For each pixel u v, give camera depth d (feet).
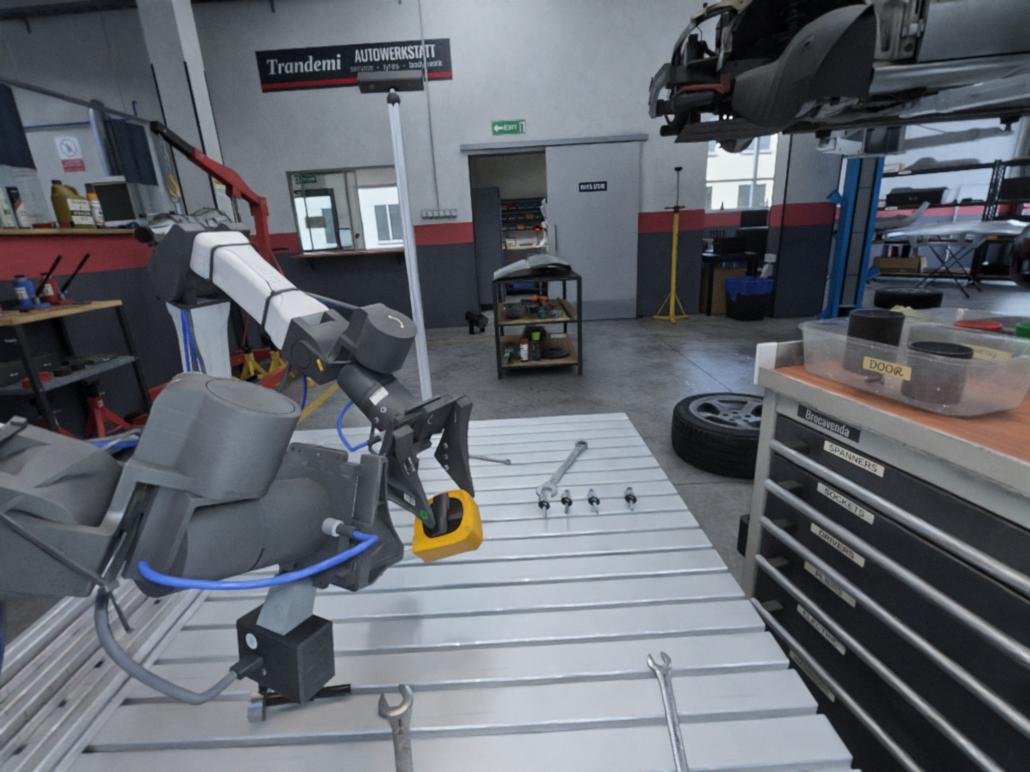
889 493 1.831
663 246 19.040
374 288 19.537
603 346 15.425
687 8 16.564
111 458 0.902
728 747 1.327
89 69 17.088
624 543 2.223
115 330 10.473
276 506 0.988
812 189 16.920
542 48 16.941
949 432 1.617
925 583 1.616
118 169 18.127
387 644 1.737
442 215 18.498
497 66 17.113
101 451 0.833
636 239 18.801
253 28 16.727
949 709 1.689
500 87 17.319
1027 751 1.460
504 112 17.570
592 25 16.725
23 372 7.826
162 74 12.884
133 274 11.050
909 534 1.770
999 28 8.162
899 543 1.813
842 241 16.068
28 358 7.184
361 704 1.514
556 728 1.435
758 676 1.532
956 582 1.622
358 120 17.642
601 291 19.423
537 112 17.571
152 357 11.515
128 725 1.478
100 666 1.732
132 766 1.356
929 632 1.733
